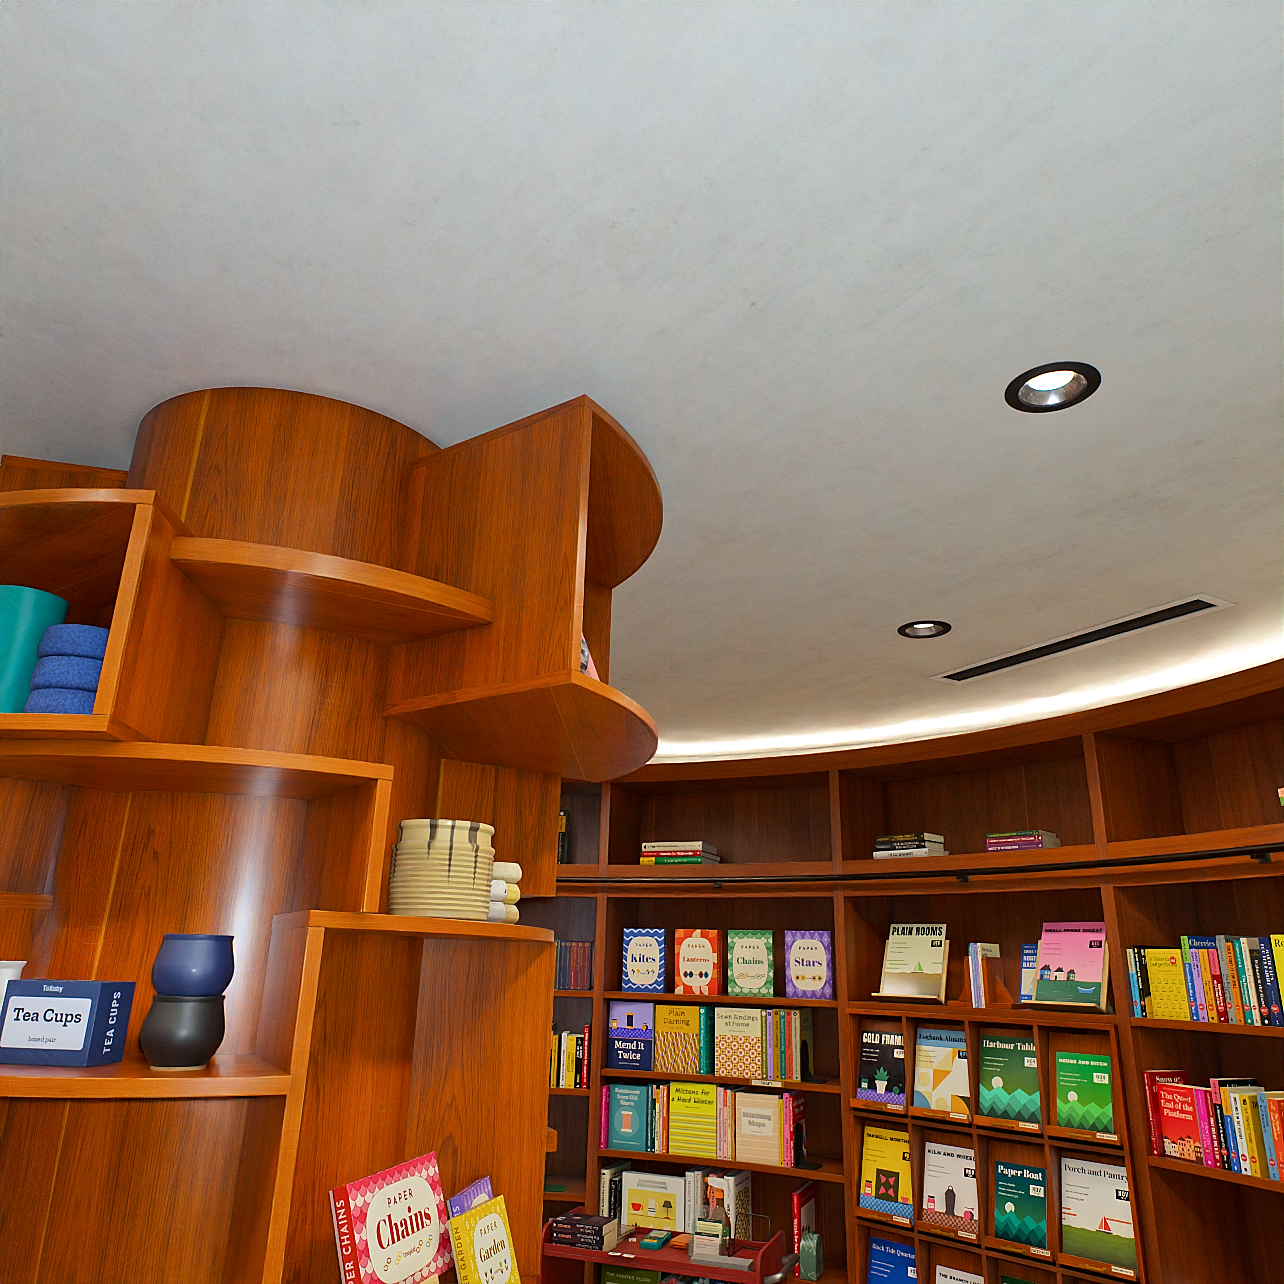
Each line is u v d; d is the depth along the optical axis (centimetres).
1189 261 135.6
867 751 390.4
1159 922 310.3
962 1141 328.6
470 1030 180.5
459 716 165.2
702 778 424.3
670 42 105.3
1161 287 140.9
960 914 379.7
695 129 116.2
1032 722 343.7
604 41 105.4
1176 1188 283.7
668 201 127.3
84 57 108.8
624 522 200.3
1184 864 288.7
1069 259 135.8
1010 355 157.3
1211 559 232.3
